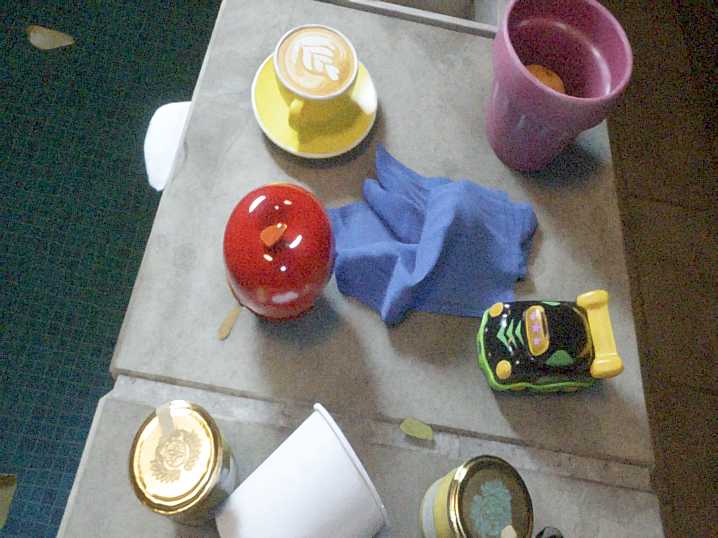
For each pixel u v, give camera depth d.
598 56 0.538
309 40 0.540
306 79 0.517
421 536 0.418
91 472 0.408
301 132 0.555
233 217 0.409
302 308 0.414
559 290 0.526
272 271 0.389
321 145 0.545
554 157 0.573
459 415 0.461
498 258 0.512
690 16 2.211
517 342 0.439
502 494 0.334
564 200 0.575
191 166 0.534
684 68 2.071
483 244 0.506
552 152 0.546
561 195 0.577
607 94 0.470
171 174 0.532
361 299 0.493
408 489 0.431
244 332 0.469
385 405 0.457
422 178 0.560
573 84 0.570
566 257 0.544
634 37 2.114
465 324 0.498
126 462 0.414
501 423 0.463
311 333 0.476
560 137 0.515
